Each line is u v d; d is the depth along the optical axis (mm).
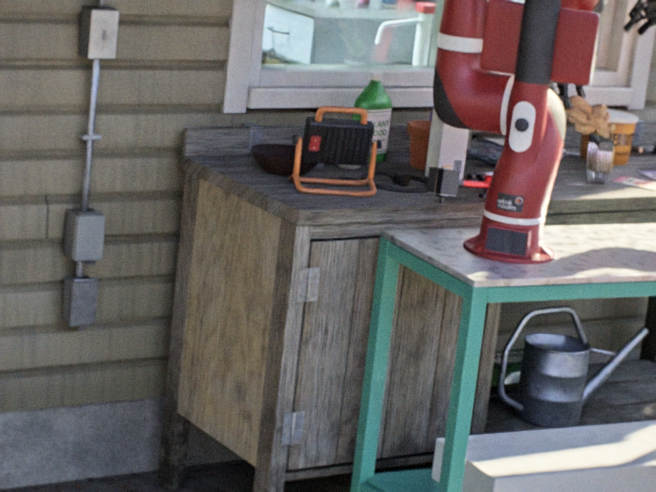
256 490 4597
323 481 5144
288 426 4530
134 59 4721
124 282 4892
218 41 4840
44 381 4825
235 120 4931
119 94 4725
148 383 4993
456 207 4618
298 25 7660
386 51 7794
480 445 4595
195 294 4810
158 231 4886
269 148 4808
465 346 4159
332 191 4550
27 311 4746
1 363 4743
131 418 5006
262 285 4540
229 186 4623
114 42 4610
